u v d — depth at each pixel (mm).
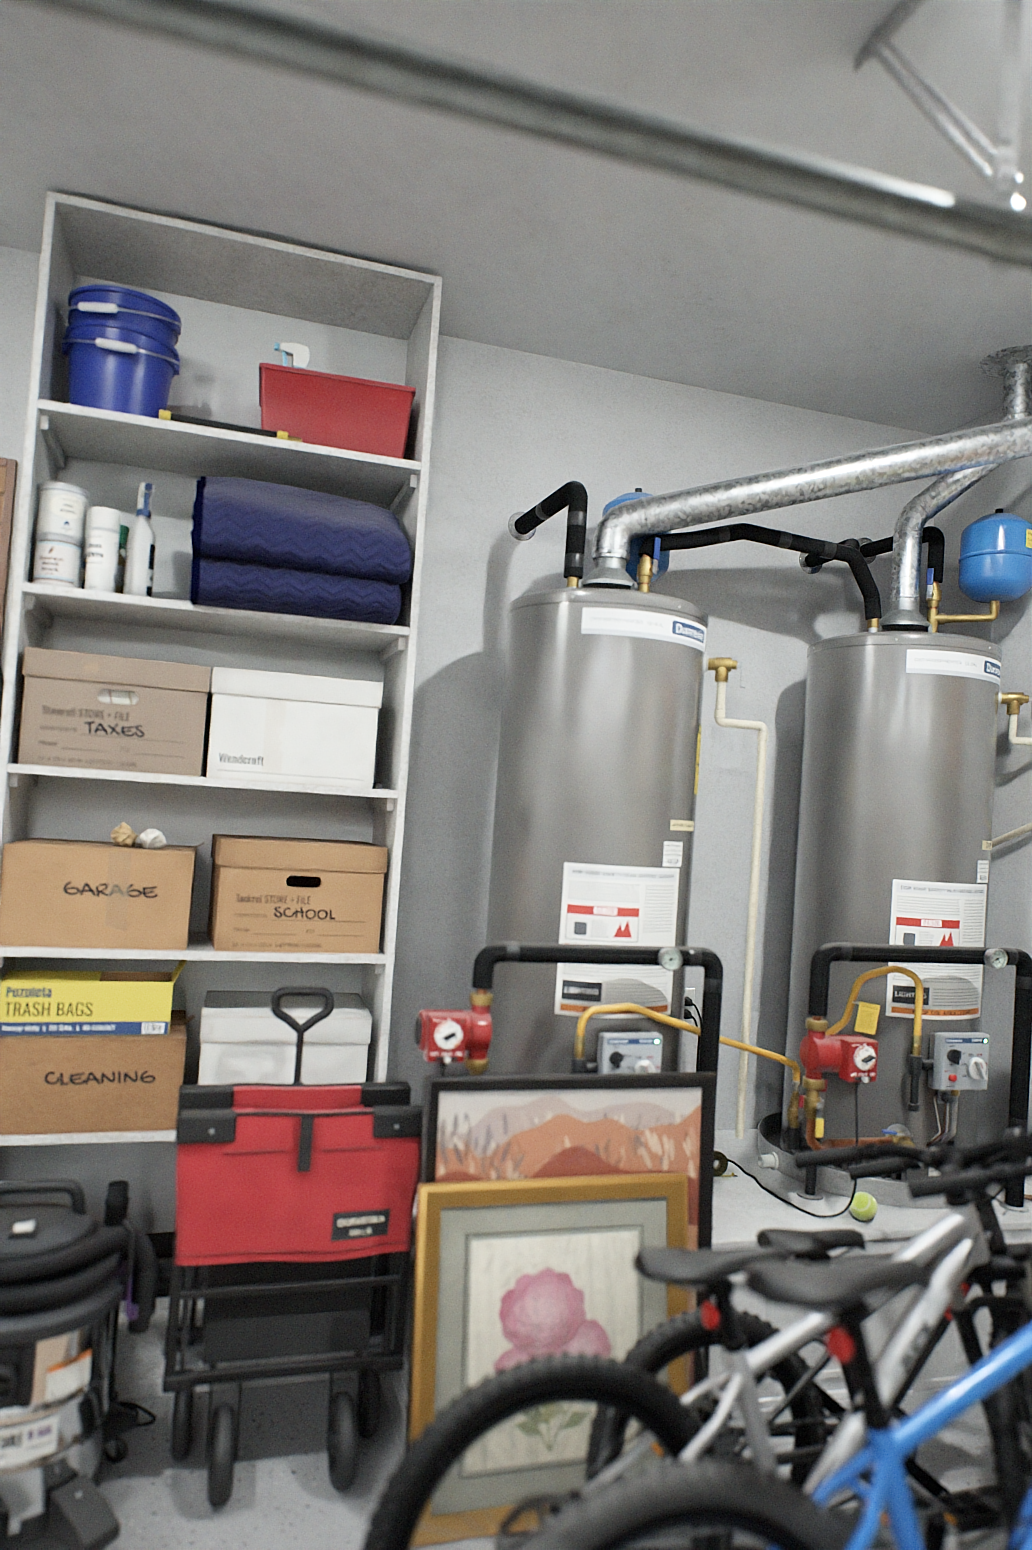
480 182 2244
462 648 2992
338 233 2485
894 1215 2587
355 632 2597
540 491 3070
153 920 2401
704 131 1228
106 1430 2128
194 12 1083
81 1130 2351
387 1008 2550
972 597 2994
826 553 2908
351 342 2904
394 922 2558
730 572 3252
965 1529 1877
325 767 2530
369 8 1771
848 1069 2479
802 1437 2000
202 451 2569
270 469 2676
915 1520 1352
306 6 1776
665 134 1241
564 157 2139
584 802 2470
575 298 2723
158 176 2301
